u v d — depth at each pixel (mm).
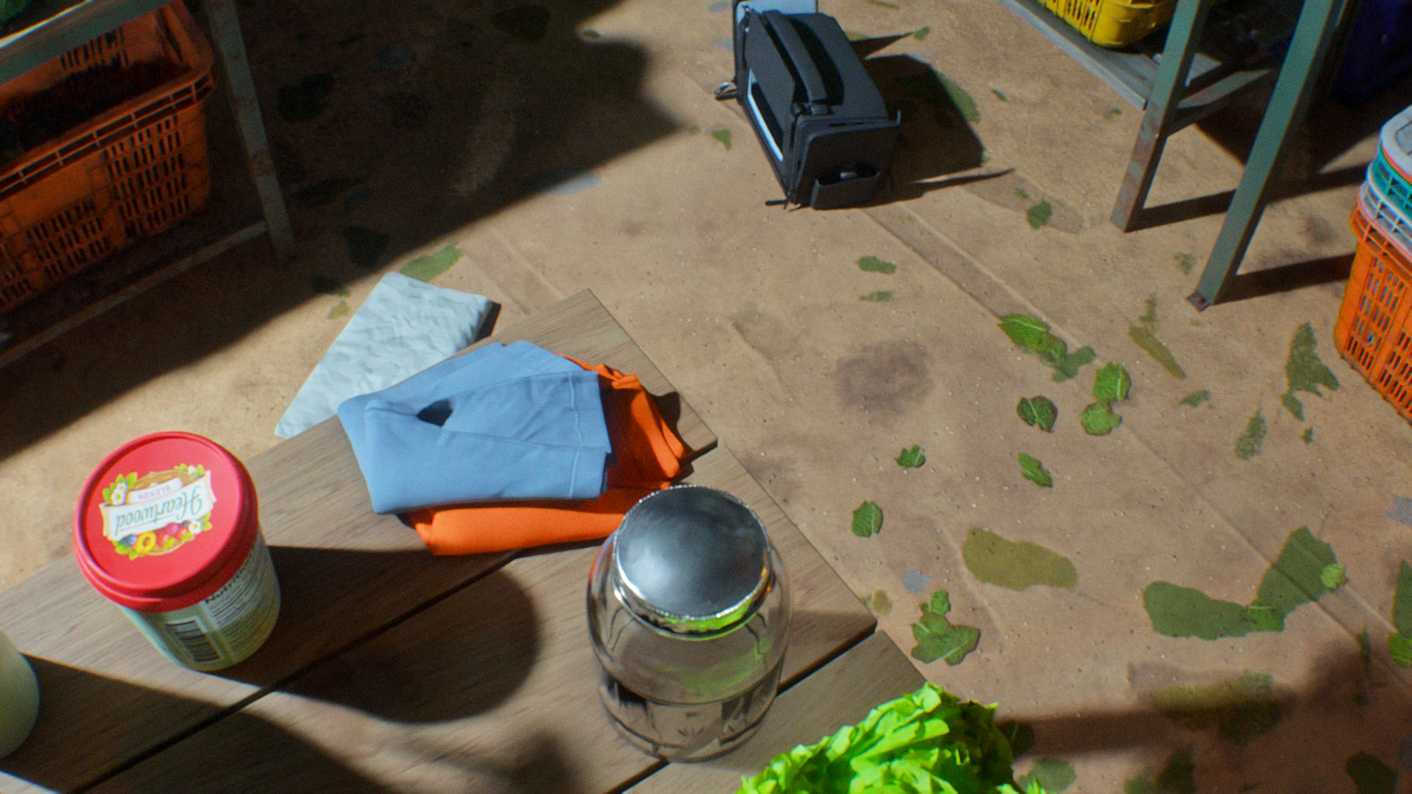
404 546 804
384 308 1864
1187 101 1880
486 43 2248
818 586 795
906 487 1702
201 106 1810
